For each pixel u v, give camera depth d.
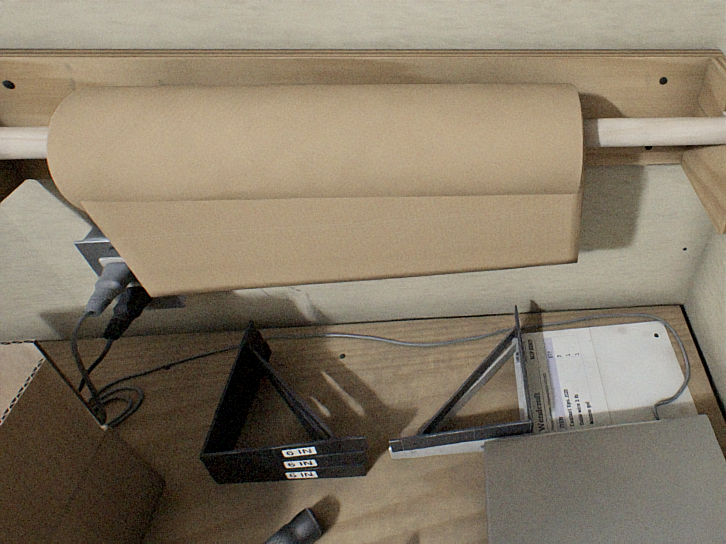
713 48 0.497
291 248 0.416
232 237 0.403
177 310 0.650
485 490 0.488
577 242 0.451
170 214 0.380
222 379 0.613
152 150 0.353
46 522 0.375
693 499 0.487
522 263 0.460
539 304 0.720
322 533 0.494
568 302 0.724
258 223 0.396
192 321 0.666
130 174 0.355
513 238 0.438
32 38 0.425
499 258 0.451
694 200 0.623
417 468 0.544
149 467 0.496
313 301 0.666
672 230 0.653
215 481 0.525
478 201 0.407
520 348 0.611
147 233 0.390
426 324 0.687
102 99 0.363
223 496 0.515
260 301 0.656
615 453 0.517
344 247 0.421
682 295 0.742
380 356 0.647
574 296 0.717
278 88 0.388
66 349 0.634
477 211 0.413
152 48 0.441
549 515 0.471
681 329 0.700
